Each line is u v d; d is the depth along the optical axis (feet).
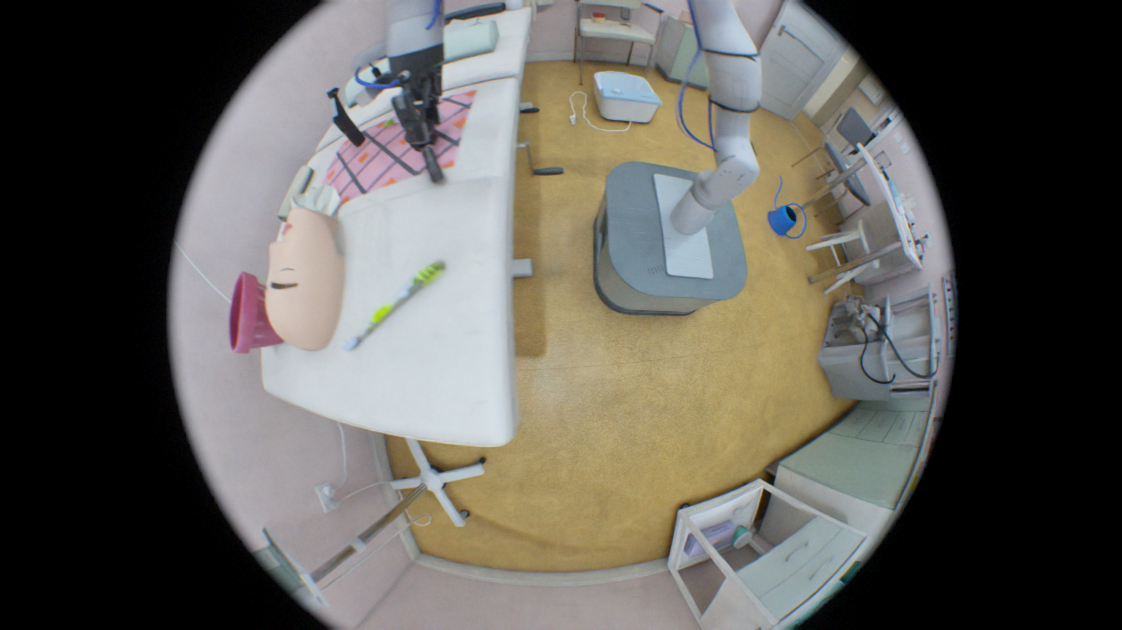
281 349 0.801
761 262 3.067
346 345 0.744
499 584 1.950
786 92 2.883
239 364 0.664
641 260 2.029
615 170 2.191
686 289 1.987
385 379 0.790
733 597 0.596
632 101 2.953
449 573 1.982
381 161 0.974
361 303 0.840
